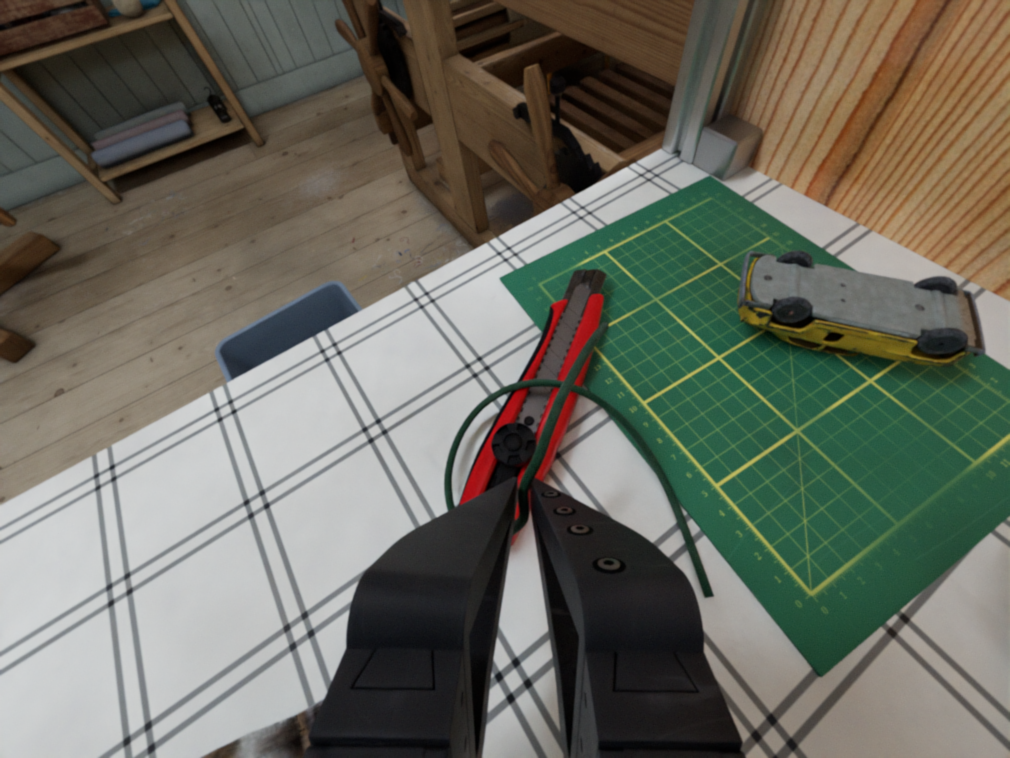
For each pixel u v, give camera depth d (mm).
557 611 100
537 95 525
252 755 123
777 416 190
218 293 1307
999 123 184
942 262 228
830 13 211
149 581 179
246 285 1315
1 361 1237
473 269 261
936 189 214
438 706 56
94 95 1596
